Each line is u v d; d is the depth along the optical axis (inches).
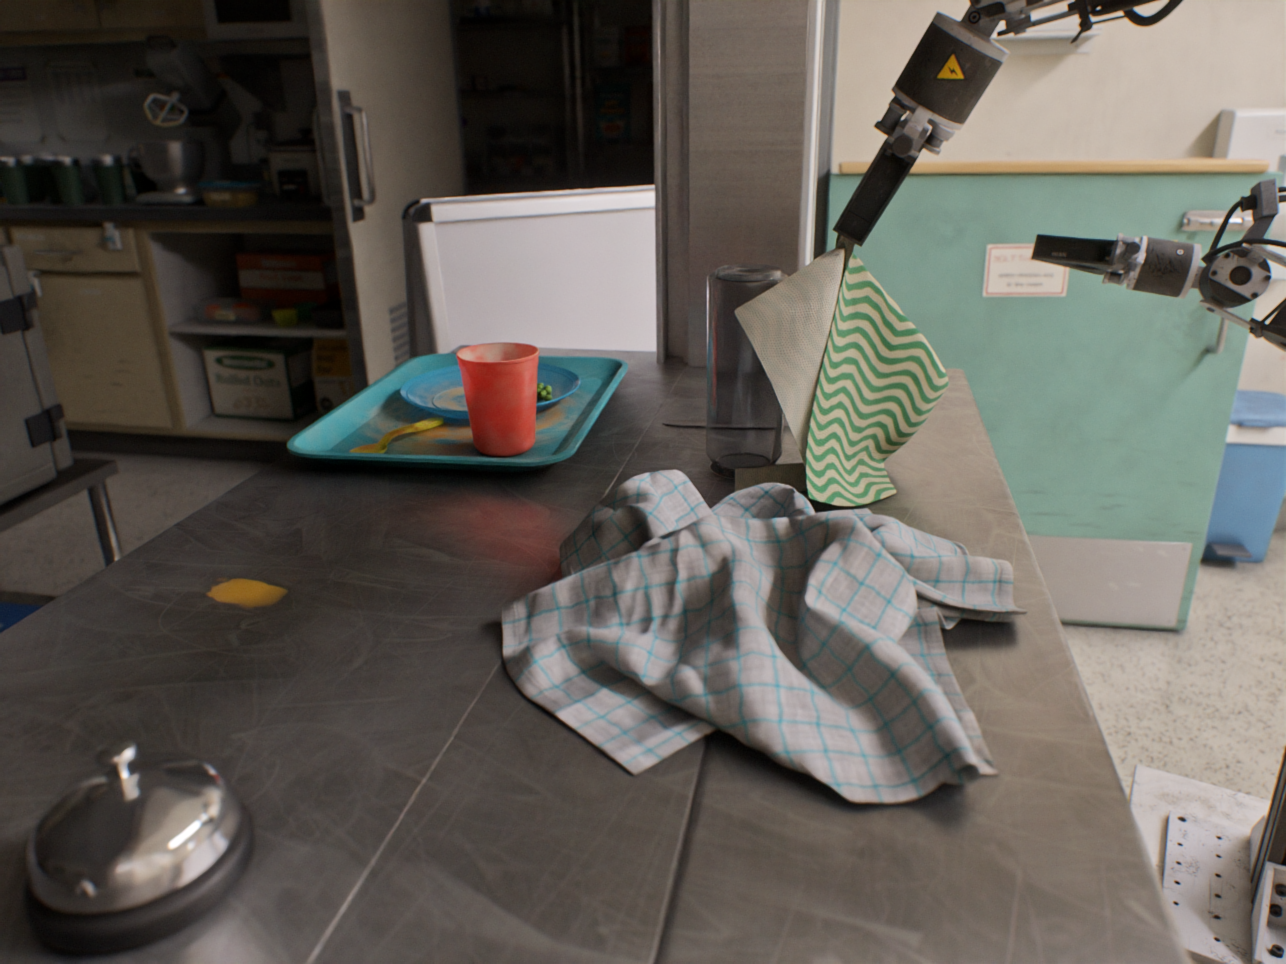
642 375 44.26
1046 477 87.56
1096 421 85.02
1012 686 20.61
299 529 28.79
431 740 19.17
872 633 19.68
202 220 122.16
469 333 64.04
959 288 82.90
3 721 19.98
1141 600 90.21
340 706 20.30
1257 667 85.51
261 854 16.33
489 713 19.98
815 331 28.08
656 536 24.00
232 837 15.62
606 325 68.30
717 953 14.29
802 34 39.49
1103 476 86.67
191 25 125.35
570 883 15.61
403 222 64.06
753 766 18.27
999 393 85.55
